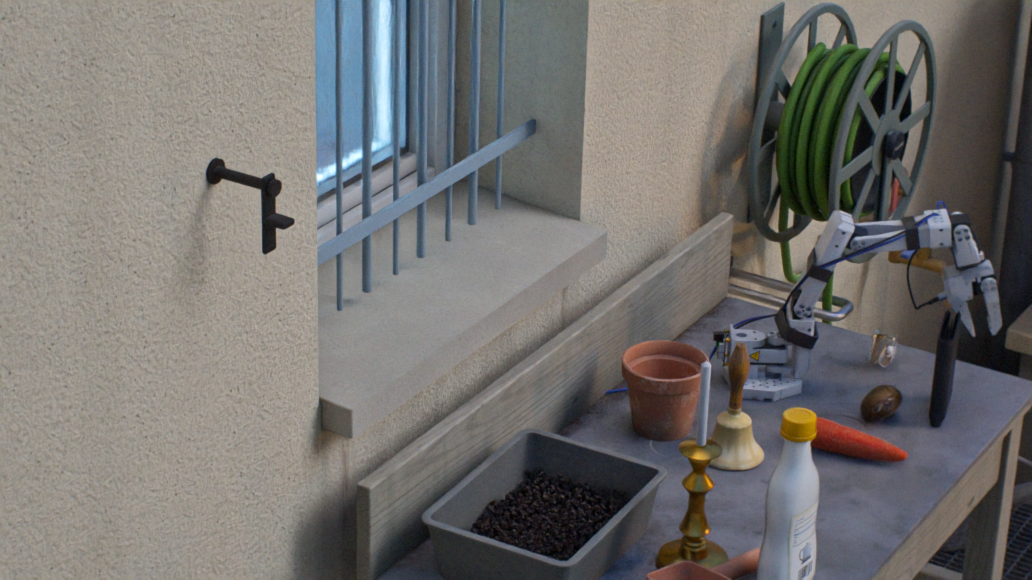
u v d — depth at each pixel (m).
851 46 3.649
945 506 3.188
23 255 2.296
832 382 3.336
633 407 3.175
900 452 3.121
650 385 3.124
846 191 3.579
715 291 3.523
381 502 2.830
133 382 2.498
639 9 3.281
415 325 2.988
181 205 2.494
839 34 3.726
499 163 3.220
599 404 3.263
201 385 2.605
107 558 2.534
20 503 2.385
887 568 2.996
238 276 2.615
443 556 2.845
